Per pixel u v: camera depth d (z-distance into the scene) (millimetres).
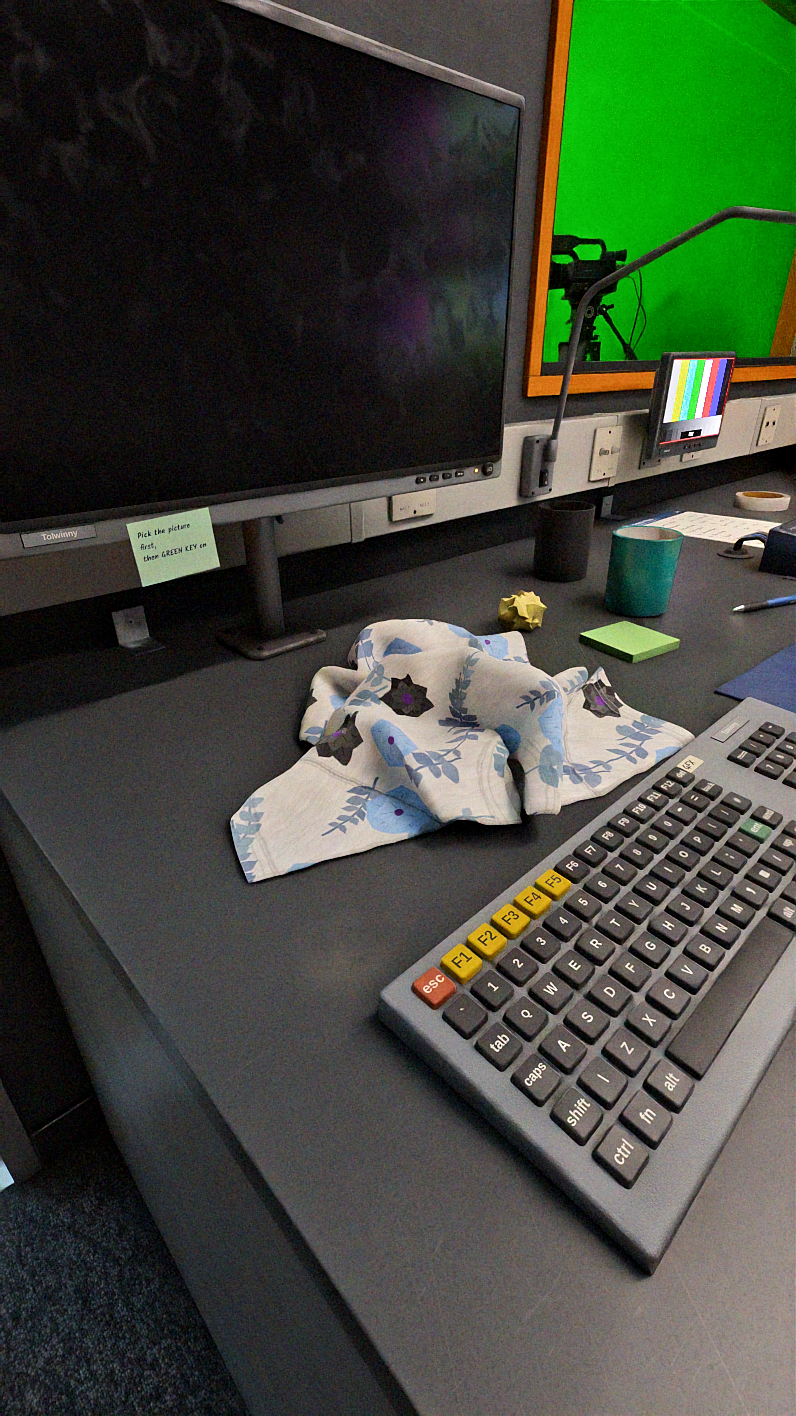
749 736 507
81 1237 880
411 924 371
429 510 930
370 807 462
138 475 497
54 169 405
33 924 757
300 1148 266
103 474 481
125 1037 468
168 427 500
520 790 467
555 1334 216
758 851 399
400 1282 228
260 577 712
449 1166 260
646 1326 217
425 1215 245
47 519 465
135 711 606
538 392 1088
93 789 494
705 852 392
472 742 481
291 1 663
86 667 697
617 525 1275
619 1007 299
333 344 569
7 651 689
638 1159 245
